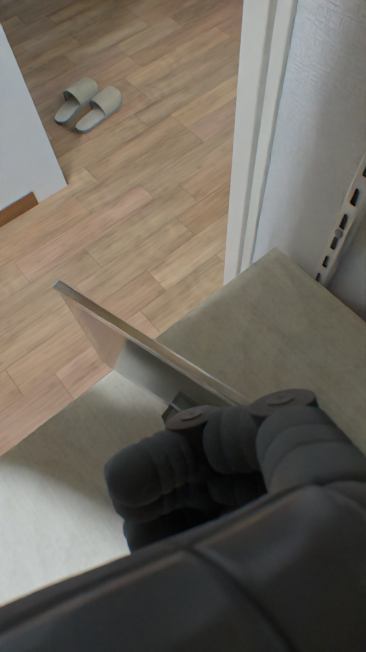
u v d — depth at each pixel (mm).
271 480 62
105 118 1649
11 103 1181
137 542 101
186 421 89
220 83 1721
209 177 1498
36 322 1270
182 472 83
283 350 356
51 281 1333
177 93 1706
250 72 292
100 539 299
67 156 1576
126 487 79
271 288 383
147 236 1395
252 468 83
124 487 79
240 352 357
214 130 1602
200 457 86
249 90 303
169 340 365
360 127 266
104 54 1840
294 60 274
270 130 323
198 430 85
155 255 1359
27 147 1306
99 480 317
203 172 1510
